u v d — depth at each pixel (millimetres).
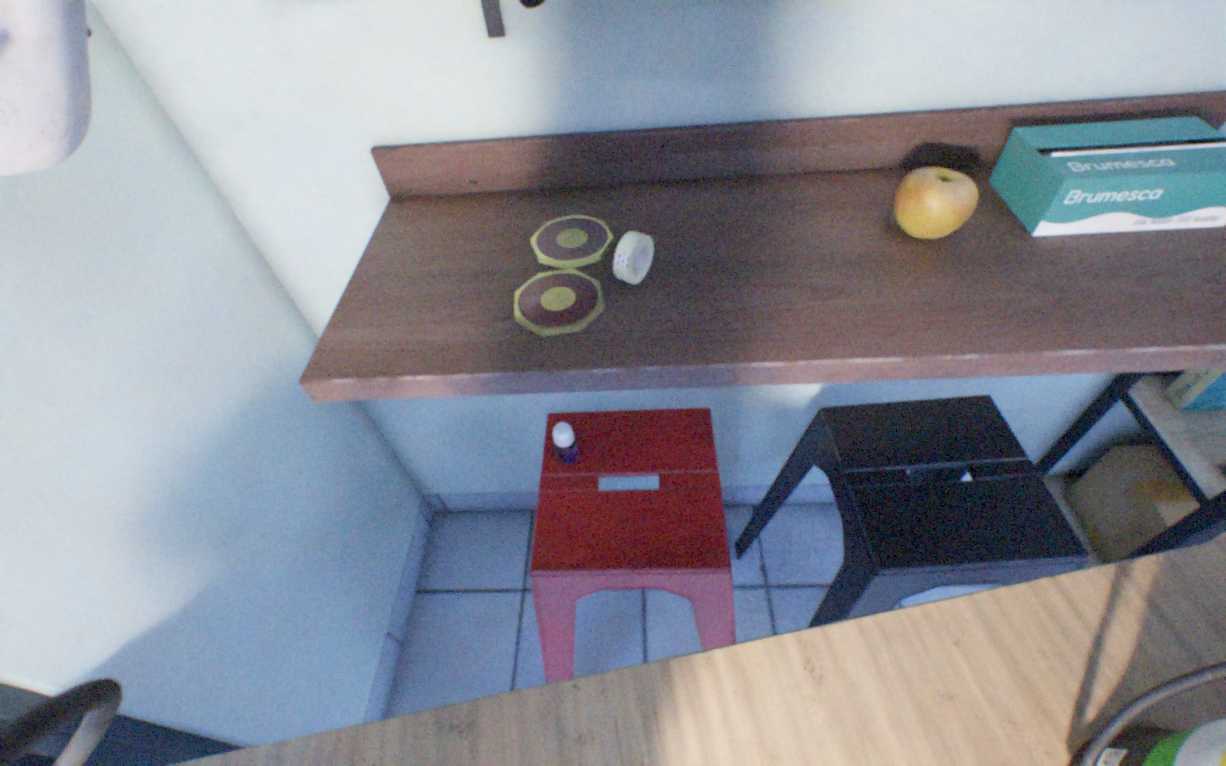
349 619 1110
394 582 1306
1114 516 1194
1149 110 696
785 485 1062
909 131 719
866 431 861
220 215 812
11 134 233
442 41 660
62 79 243
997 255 624
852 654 455
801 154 744
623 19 641
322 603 1023
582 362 563
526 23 645
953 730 417
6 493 530
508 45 663
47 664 560
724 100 708
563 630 882
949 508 770
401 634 1331
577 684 455
